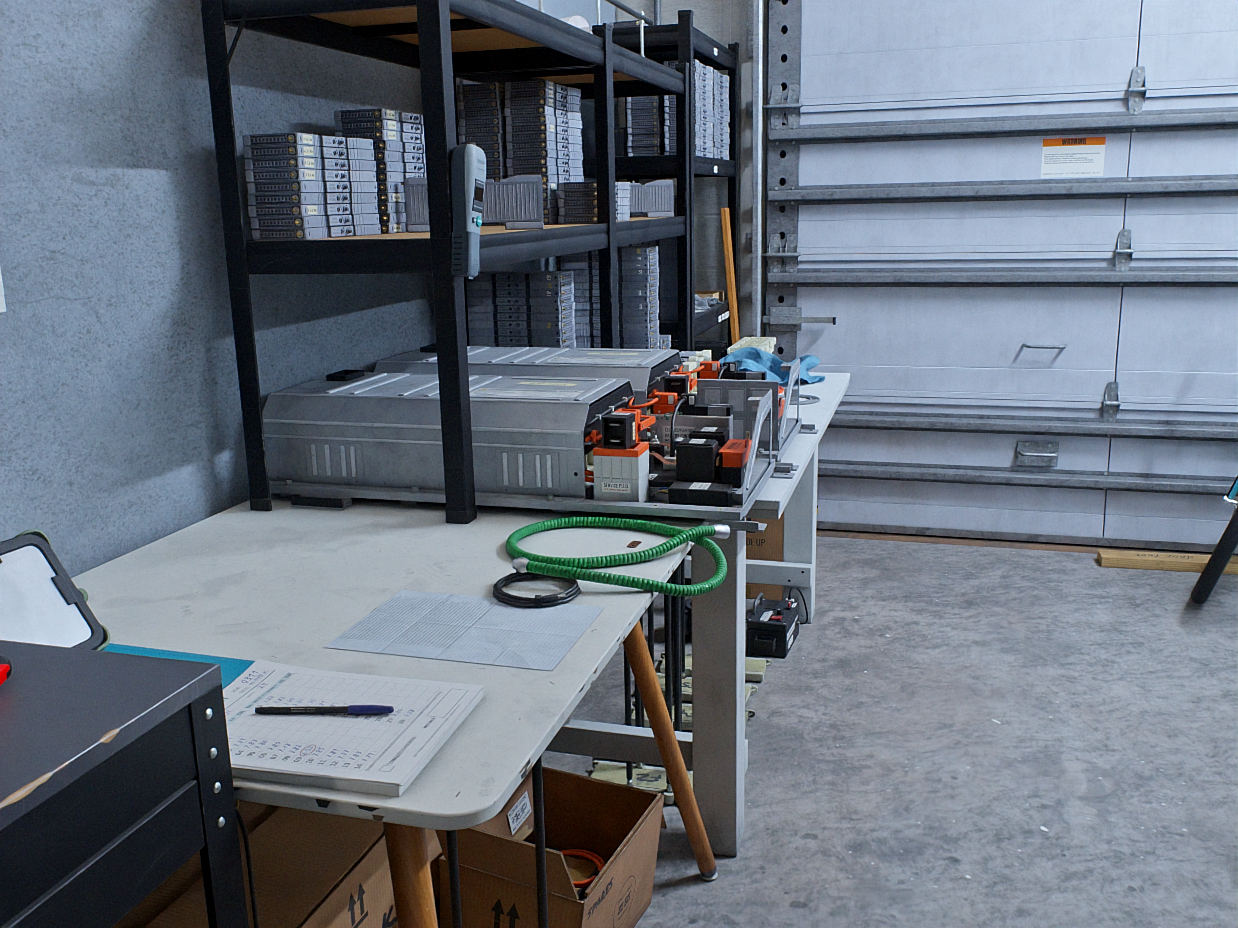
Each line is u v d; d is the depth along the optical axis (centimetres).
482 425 192.6
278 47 212.3
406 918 116.4
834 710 285.0
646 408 227.1
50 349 161.3
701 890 212.3
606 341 268.3
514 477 192.7
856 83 396.6
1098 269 387.5
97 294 169.8
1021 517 414.5
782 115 405.5
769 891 211.5
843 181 406.2
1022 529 415.4
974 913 203.6
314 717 115.3
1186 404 390.2
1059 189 380.6
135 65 175.5
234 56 199.5
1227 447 390.0
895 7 388.2
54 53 159.6
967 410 412.3
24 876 79.4
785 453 233.4
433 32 169.9
